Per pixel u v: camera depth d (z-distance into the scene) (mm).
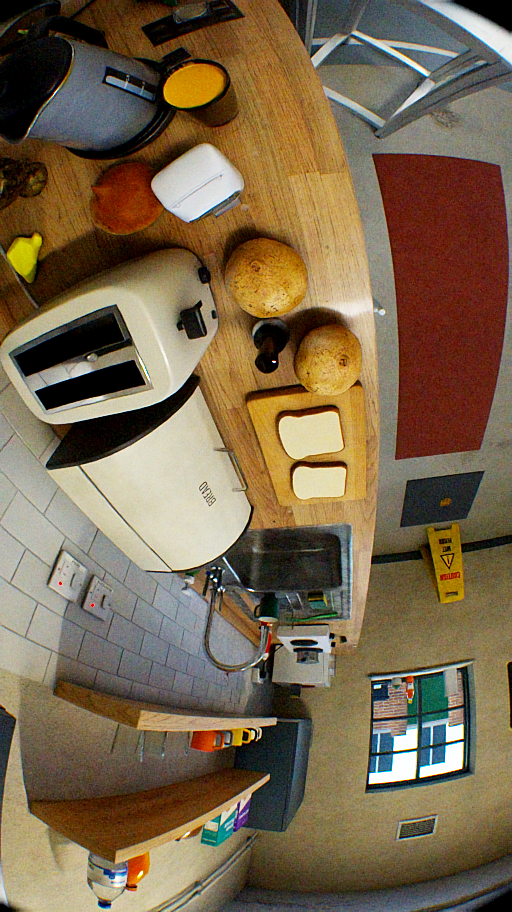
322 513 773
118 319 275
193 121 233
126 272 267
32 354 343
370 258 1047
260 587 1192
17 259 346
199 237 364
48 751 357
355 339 401
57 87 80
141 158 274
